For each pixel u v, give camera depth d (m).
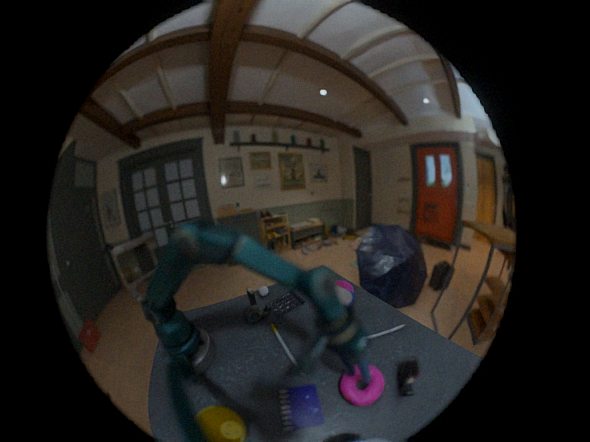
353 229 3.513
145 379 0.392
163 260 0.153
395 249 1.104
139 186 1.696
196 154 1.991
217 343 0.323
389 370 0.173
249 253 0.178
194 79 0.820
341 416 0.113
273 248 2.726
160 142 1.614
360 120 2.148
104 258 1.254
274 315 0.431
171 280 0.163
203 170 2.101
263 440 0.077
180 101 1.084
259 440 0.076
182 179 2.069
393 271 1.041
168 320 0.214
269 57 0.775
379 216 3.593
